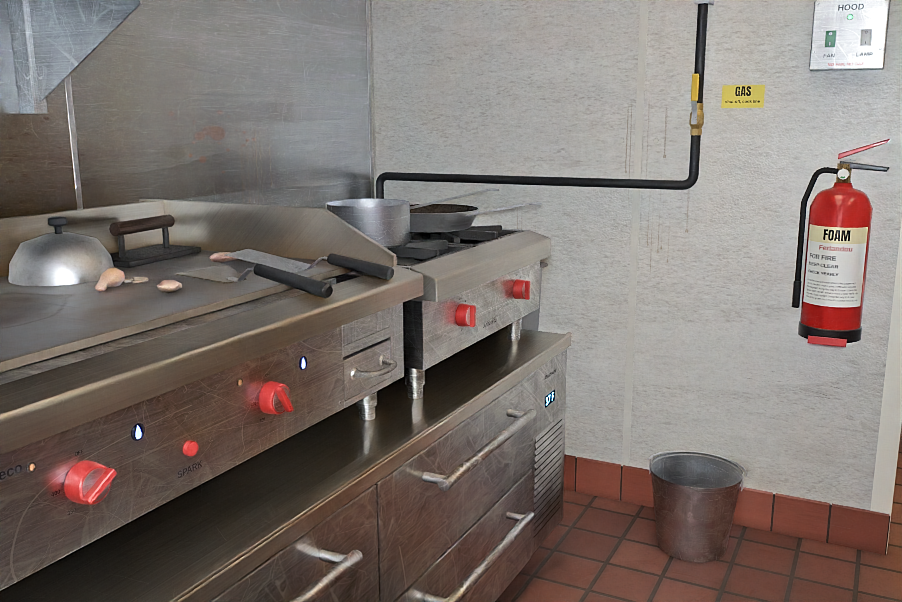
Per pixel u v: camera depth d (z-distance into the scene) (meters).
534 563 2.293
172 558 1.096
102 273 1.381
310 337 1.252
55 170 1.766
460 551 1.717
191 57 2.075
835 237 2.082
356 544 1.354
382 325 1.519
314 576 1.256
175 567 1.073
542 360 2.030
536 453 2.082
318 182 2.583
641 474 2.613
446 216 1.982
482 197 2.691
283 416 1.285
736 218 2.346
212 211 1.736
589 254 2.563
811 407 2.350
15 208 1.693
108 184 1.889
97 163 1.858
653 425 2.573
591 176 2.514
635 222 2.477
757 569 2.256
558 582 2.199
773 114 2.252
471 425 1.708
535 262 2.121
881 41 2.053
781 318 2.342
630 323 2.542
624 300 2.540
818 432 2.354
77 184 1.815
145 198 1.987
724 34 2.270
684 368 2.495
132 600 1.000
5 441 0.823
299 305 1.266
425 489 1.552
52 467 0.926
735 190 2.333
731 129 2.308
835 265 2.095
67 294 1.324
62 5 1.588
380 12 2.733
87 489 0.940
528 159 2.595
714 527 2.259
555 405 2.182
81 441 0.957
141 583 1.037
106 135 1.872
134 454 1.029
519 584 2.190
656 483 2.311
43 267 1.387
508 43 2.554
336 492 1.281
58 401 0.873
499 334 2.215
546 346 2.075
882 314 2.223
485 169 2.668
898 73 2.102
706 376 2.469
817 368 2.323
